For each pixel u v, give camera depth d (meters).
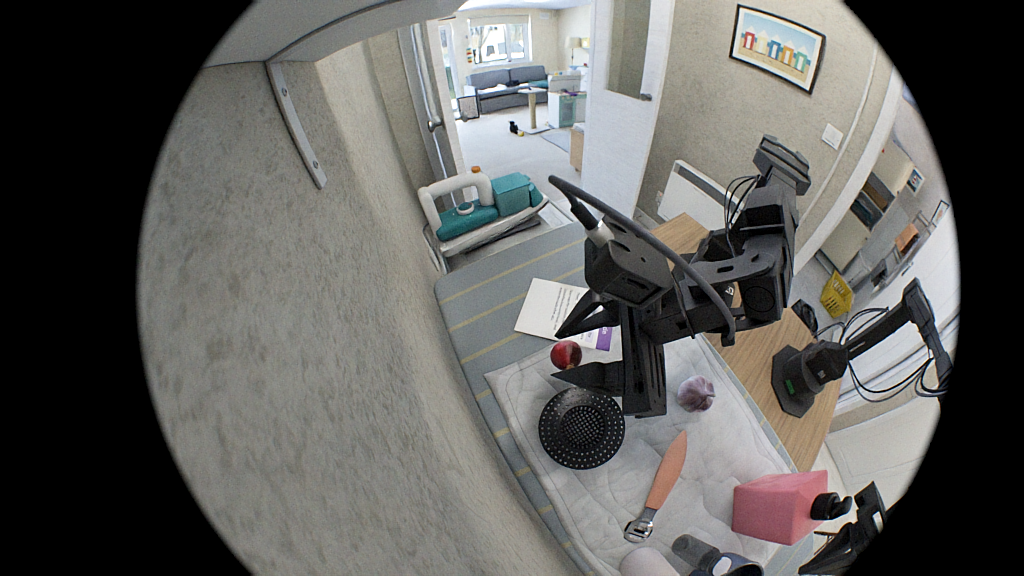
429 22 0.361
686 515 0.200
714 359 0.331
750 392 0.427
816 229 0.668
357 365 0.120
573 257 0.459
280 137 0.074
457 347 0.357
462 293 0.415
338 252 0.148
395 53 0.628
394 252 0.335
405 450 0.120
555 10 3.120
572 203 0.111
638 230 0.095
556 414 0.281
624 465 0.255
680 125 1.118
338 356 0.104
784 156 0.225
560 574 0.167
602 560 0.175
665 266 0.135
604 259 0.121
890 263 0.713
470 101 3.452
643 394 0.158
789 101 0.499
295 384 0.061
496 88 3.772
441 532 0.089
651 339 0.189
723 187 1.087
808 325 0.906
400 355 0.200
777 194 0.140
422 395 0.203
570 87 2.952
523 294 0.413
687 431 0.272
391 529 0.060
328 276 0.123
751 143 0.802
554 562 0.188
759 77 0.552
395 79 0.731
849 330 0.924
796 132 0.556
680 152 1.228
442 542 0.082
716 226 1.163
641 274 0.118
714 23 0.522
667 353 0.344
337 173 0.176
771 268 0.124
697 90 0.884
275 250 0.071
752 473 0.214
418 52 0.632
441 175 1.262
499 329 0.375
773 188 0.150
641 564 0.142
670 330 0.175
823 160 0.499
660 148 1.345
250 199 0.052
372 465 0.082
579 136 1.939
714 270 0.161
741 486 0.196
